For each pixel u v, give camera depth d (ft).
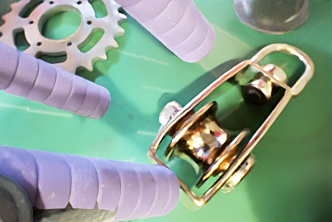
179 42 0.225
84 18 0.443
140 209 0.187
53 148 0.367
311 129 0.355
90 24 0.436
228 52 0.414
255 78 0.353
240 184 0.332
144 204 0.188
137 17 0.198
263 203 0.322
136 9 0.187
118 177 0.170
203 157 0.274
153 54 0.421
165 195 0.208
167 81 0.399
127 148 0.361
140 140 0.364
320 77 0.386
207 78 0.397
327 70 0.390
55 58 0.430
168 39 0.221
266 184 0.330
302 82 0.354
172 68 0.408
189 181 0.338
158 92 0.393
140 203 0.185
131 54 0.424
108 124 0.377
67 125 0.380
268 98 0.333
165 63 0.413
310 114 0.364
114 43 0.419
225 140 0.271
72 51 0.416
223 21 0.439
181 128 0.268
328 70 0.390
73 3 0.458
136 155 0.356
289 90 0.324
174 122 0.290
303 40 0.414
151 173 0.203
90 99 0.300
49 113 0.390
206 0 0.460
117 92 0.397
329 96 0.373
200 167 0.276
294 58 0.402
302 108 0.368
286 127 0.359
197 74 0.401
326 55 0.401
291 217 0.313
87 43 0.438
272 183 0.330
